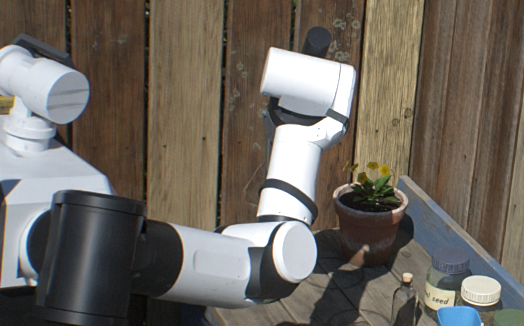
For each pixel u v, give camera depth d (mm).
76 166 1671
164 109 2322
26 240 1579
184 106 2337
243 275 1698
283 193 1810
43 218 1584
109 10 2204
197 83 2331
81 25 2191
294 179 1821
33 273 1596
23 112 1668
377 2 2431
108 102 2267
